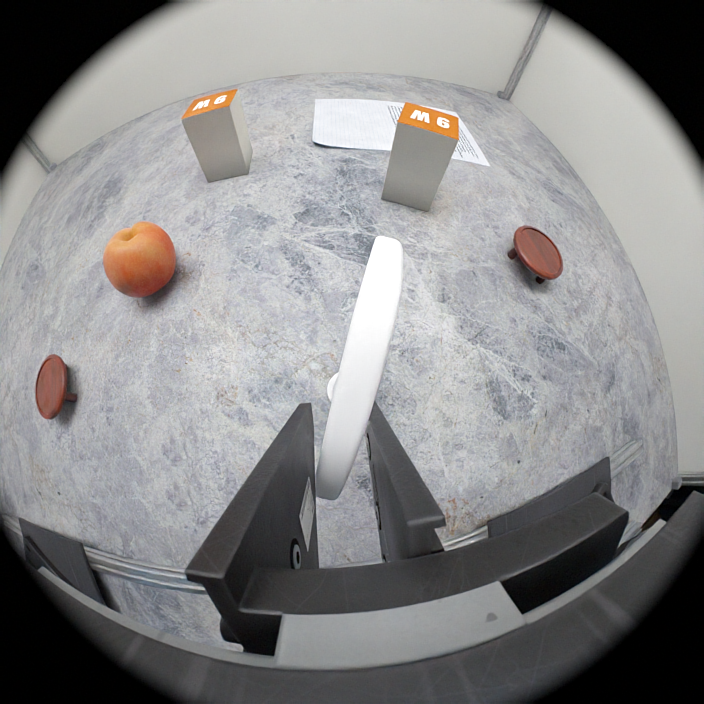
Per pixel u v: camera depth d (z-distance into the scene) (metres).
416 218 0.292
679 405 0.245
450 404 0.236
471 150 0.352
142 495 0.188
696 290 0.194
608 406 0.248
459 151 0.346
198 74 0.334
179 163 0.304
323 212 0.284
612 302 0.295
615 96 0.190
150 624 0.138
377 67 0.421
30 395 0.190
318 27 0.296
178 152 0.313
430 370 0.243
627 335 0.282
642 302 0.308
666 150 0.154
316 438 0.220
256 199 0.285
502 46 0.316
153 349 0.228
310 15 0.261
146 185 0.290
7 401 0.178
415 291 0.264
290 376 0.233
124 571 0.145
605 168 0.313
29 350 0.206
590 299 0.289
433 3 0.230
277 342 0.240
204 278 0.252
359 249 0.273
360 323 0.059
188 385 0.222
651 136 0.170
